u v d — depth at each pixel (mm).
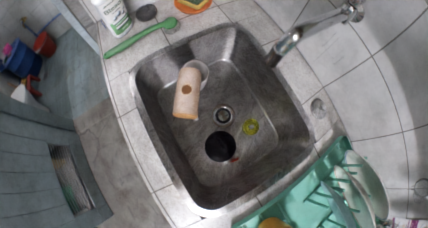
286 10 389
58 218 422
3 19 513
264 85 475
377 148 247
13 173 287
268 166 397
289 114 417
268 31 449
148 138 351
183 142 505
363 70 245
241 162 490
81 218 589
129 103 374
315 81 404
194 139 509
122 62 407
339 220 238
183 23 449
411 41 96
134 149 342
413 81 115
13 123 414
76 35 1413
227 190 388
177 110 264
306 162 338
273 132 520
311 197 296
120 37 428
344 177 270
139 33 399
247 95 557
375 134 250
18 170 332
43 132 669
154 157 339
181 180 327
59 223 403
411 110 130
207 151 417
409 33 94
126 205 953
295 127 413
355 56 253
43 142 633
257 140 511
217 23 451
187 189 326
